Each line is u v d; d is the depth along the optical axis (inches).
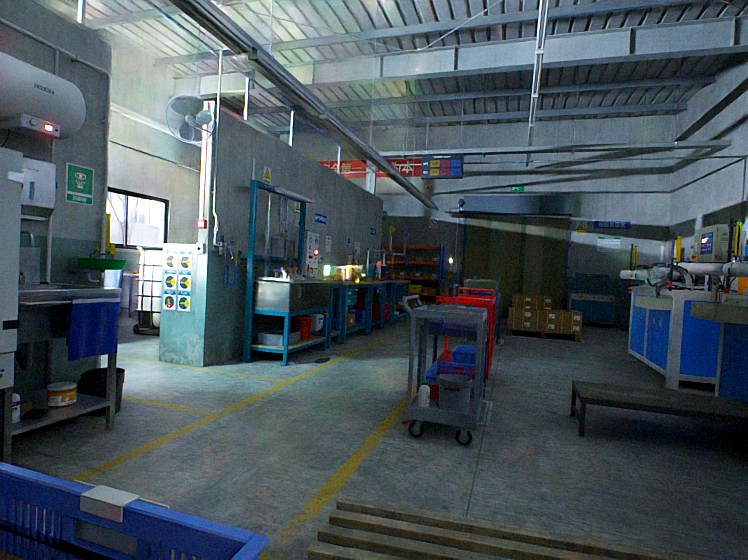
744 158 259.63
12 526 20.32
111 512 18.11
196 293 166.07
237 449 93.81
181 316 168.34
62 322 90.13
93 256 119.84
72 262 112.39
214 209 164.70
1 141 96.80
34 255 104.39
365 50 303.99
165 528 17.49
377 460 92.04
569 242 414.37
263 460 89.20
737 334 123.52
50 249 106.49
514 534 59.84
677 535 69.66
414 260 438.62
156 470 82.47
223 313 175.46
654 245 392.37
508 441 106.45
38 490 19.75
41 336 86.27
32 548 19.93
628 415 132.22
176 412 114.59
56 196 109.21
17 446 89.25
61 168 110.00
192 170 377.66
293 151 221.78
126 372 151.78
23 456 85.02
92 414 108.39
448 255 450.19
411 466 90.02
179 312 168.62
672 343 168.31
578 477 88.75
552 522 71.78
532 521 71.79
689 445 109.62
